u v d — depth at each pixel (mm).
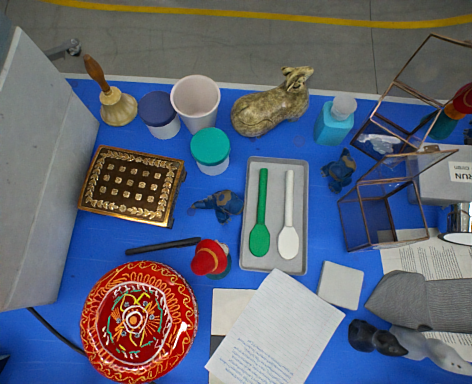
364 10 1820
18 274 408
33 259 433
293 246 523
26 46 390
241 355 484
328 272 508
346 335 491
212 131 533
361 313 501
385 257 530
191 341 428
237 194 571
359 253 533
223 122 619
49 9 1848
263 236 529
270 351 485
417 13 1800
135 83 652
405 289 501
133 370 399
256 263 526
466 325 492
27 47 392
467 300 503
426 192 521
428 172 532
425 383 471
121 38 1774
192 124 545
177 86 534
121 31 1792
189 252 538
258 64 1699
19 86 381
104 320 424
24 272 417
